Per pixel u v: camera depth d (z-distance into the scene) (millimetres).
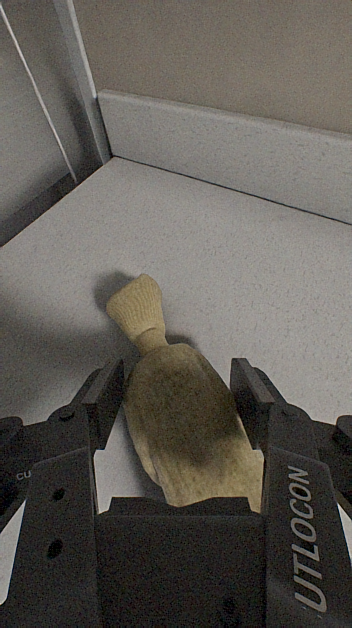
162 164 242
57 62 201
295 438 61
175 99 199
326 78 144
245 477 81
